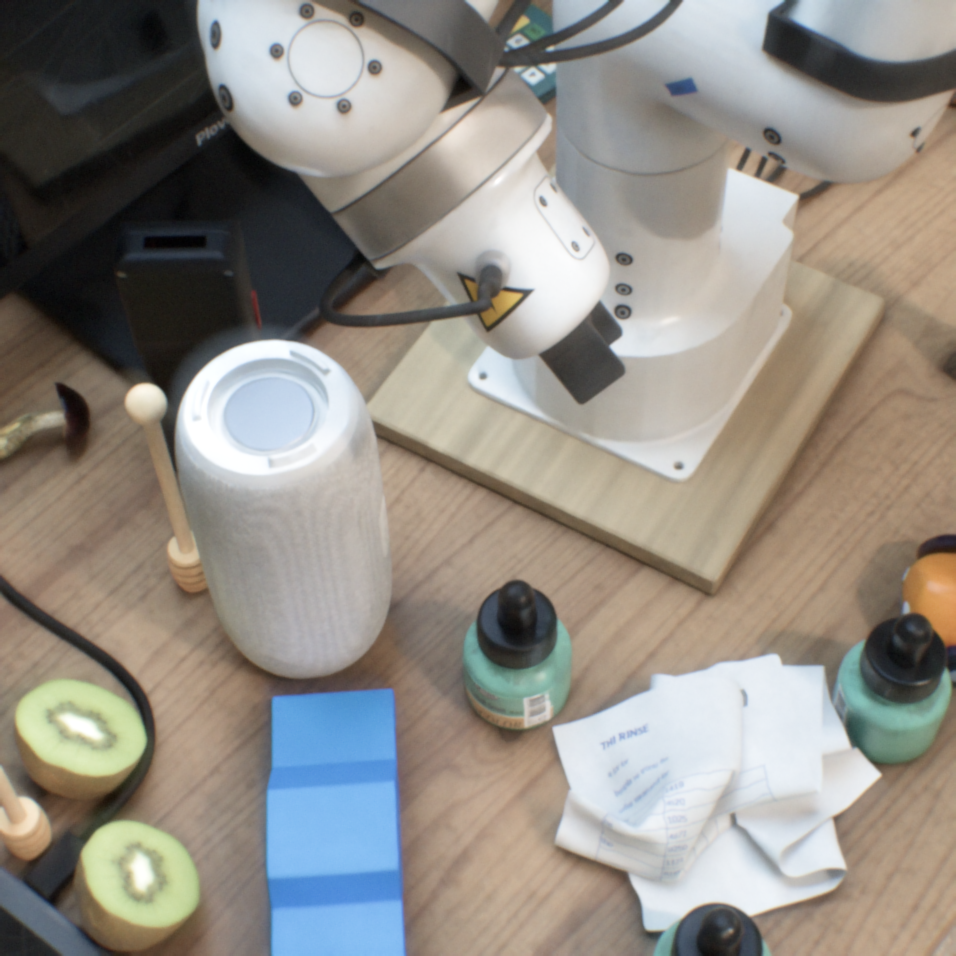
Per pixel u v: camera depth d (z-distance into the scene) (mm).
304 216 1022
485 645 814
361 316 563
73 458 947
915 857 814
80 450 950
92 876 768
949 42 665
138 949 773
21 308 1005
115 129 886
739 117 717
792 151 712
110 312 985
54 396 970
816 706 828
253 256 1006
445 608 891
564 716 857
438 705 862
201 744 853
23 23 806
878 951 790
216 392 757
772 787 803
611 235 830
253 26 515
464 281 589
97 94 864
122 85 874
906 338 980
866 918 798
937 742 845
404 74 520
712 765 790
